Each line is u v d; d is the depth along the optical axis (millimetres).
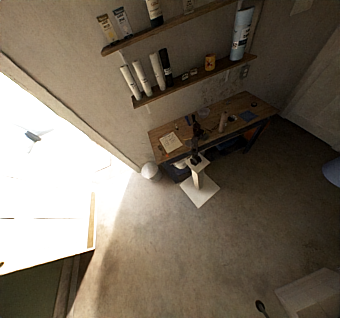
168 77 850
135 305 1188
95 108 990
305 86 1564
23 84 707
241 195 1531
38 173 1366
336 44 1173
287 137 1822
